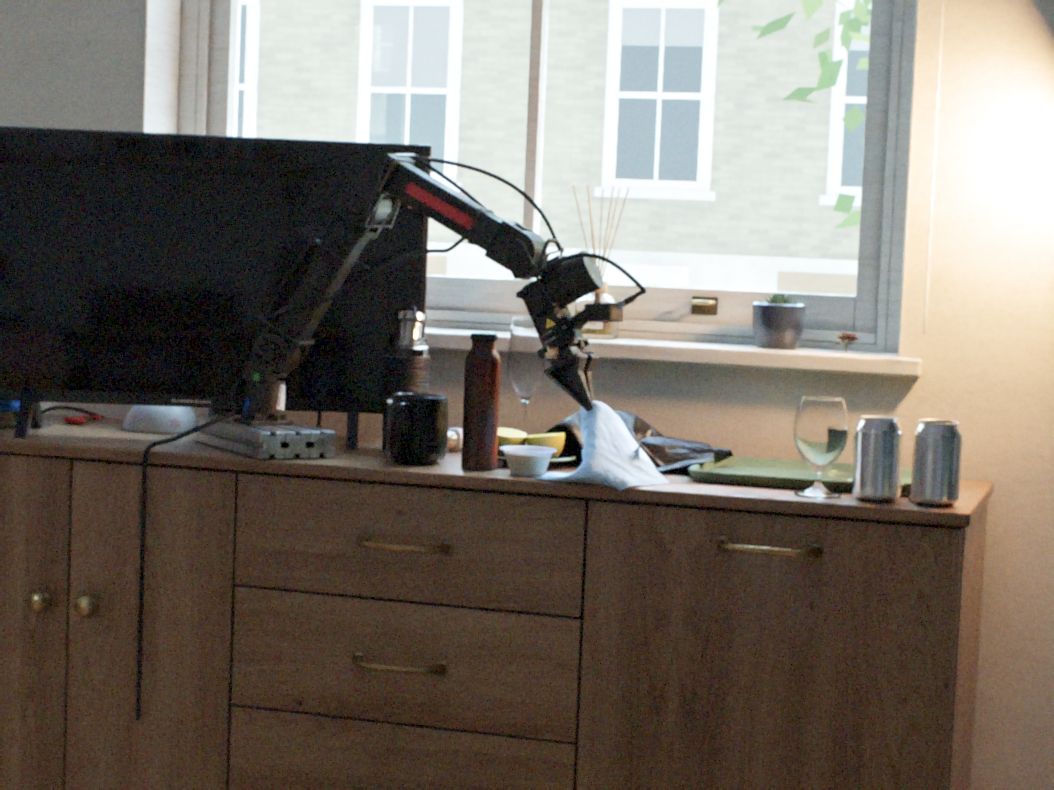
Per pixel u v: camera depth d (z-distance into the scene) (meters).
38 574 3.209
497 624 3.001
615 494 2.932
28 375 3.309
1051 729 3.224
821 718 2.874
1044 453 3.202
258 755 3.121
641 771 2.953
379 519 3.043
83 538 3.183
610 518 2.943
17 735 3.237
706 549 2.906
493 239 3.064
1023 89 3.177
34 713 3.226
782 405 3.313
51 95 3.648
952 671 2.819
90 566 3.183
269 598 3.100
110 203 3.297
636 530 2.933
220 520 3.115
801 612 2.873
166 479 3.137
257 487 3.095
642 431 3.230
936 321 3.236
